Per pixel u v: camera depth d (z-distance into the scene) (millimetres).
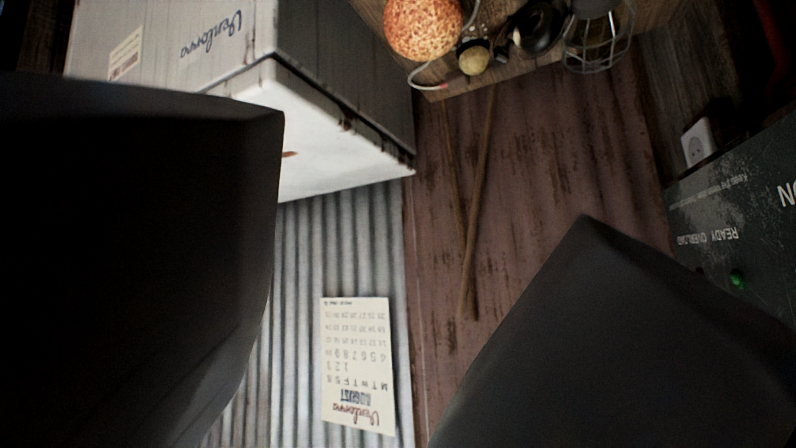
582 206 805
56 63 978
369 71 739
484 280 889
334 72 603
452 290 943
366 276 1098
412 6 355
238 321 62
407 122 915
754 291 231
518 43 413
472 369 81
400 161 832
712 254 281
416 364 955
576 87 846
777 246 200
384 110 784
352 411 1023
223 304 54
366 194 1154
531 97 911
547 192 852
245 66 498
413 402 952
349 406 1031
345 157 761
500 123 945
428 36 375
